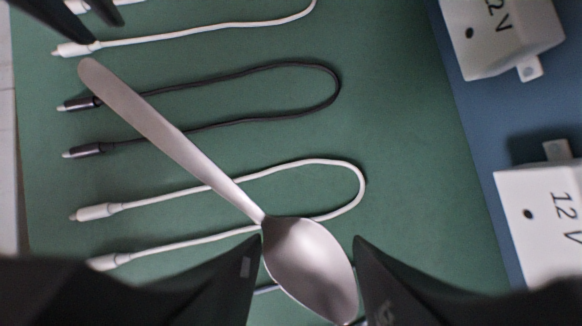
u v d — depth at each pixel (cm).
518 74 17.8
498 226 22.3
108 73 12.4
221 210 21.8
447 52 23.9
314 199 22.4
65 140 21.8
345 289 12.7
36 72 22.4
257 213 13.5
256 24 23.8
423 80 24.5
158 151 22.1
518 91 18.1
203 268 8.4
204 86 23.1
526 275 17.2
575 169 13.5
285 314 21.0
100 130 22.1
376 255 10.0
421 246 22.4
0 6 26.9
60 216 21.0
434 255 22.3
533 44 14.4
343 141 23.2
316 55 24.2
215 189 13.4
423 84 24.4
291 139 23.0
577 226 13.5
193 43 23.6
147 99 22.7
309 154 22.9
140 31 23.5
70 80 22.5
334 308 12.8
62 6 7.3
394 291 7.9
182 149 13.1
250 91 23.3
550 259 15.3
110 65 22.9
